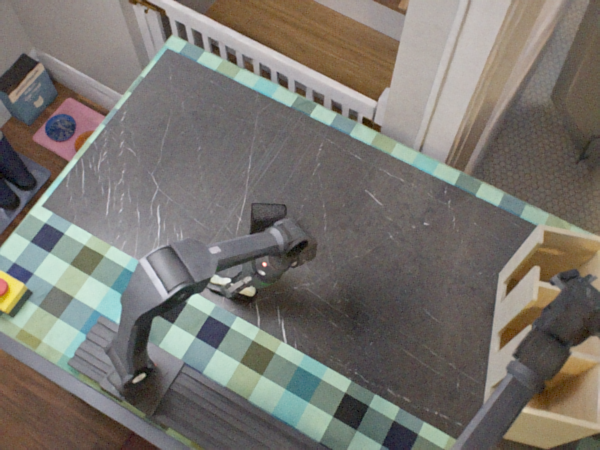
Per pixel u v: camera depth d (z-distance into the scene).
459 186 1.602
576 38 2.414
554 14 1.813
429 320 1.467
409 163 1.628
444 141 1.658
